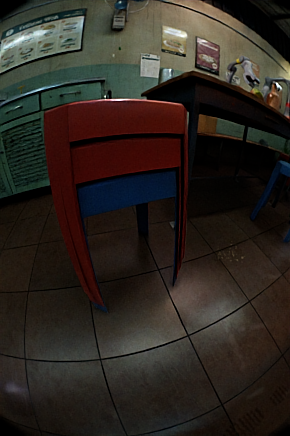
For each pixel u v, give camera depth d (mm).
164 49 911
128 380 271
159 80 690
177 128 236
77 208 235
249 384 209
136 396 227
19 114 632
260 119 529
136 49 866
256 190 1356
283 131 610
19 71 584
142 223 741
